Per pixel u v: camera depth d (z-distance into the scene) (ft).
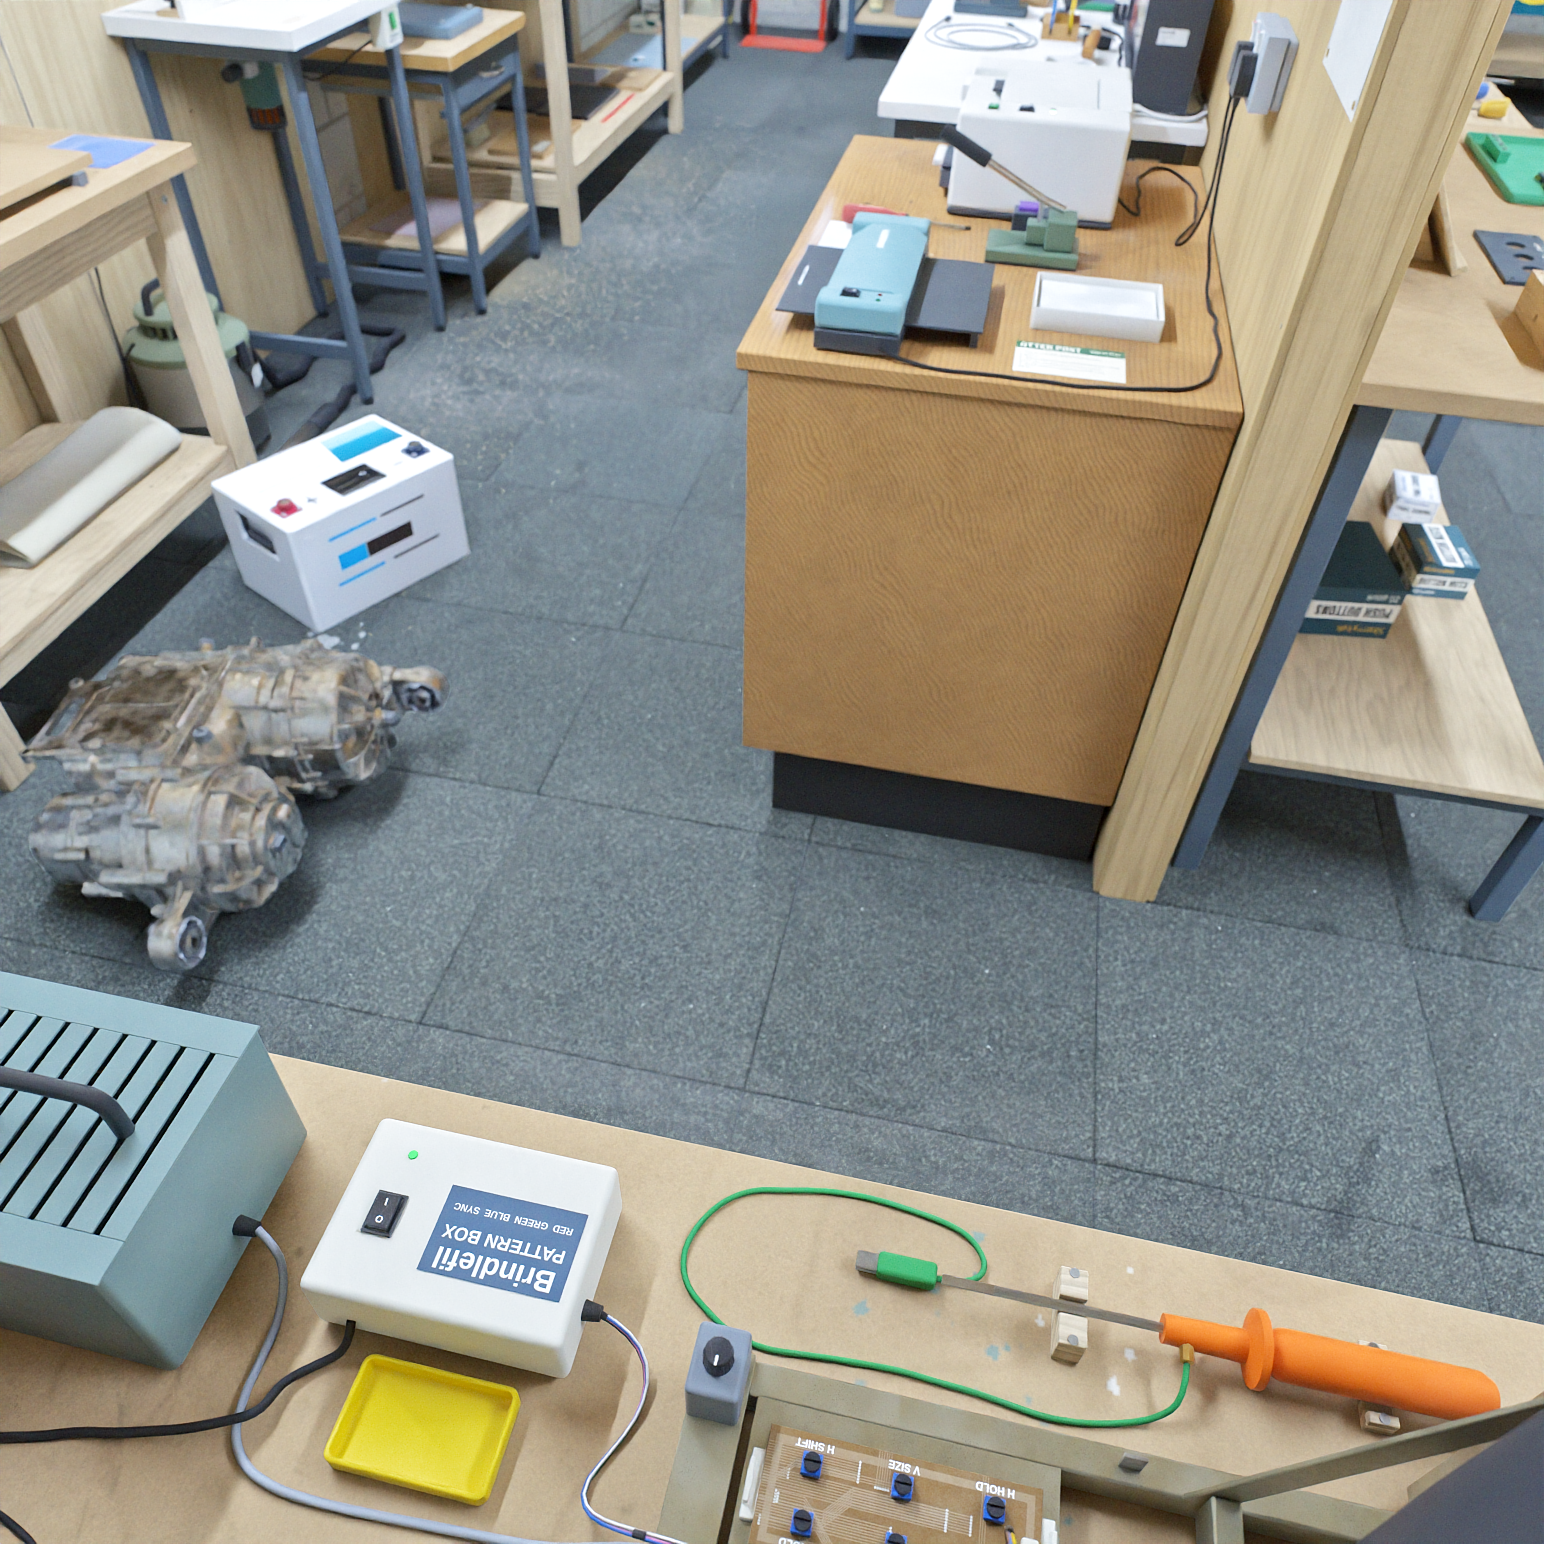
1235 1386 2.145
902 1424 2.006
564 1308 2.038
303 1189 2.367
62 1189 1.931
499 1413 2.069
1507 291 5.136
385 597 8.212
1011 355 4.905
